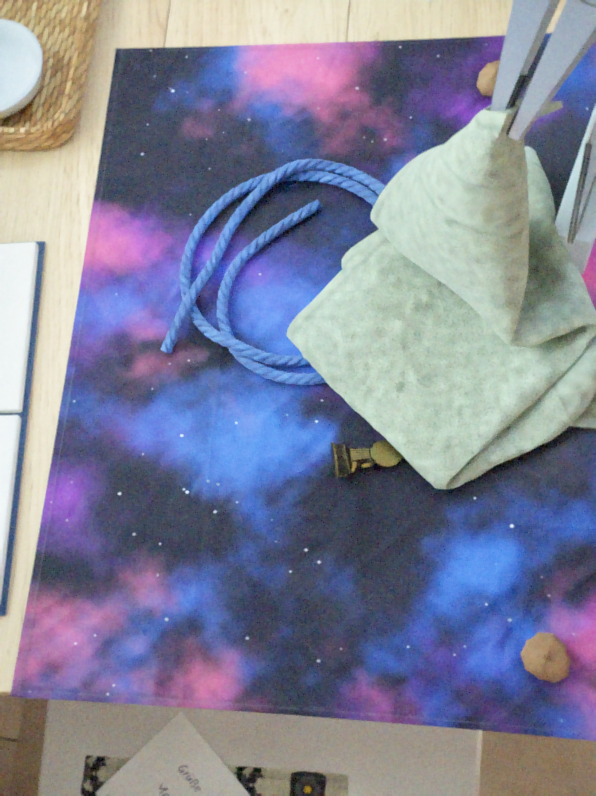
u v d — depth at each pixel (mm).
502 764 1423
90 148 943
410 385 800
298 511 801
